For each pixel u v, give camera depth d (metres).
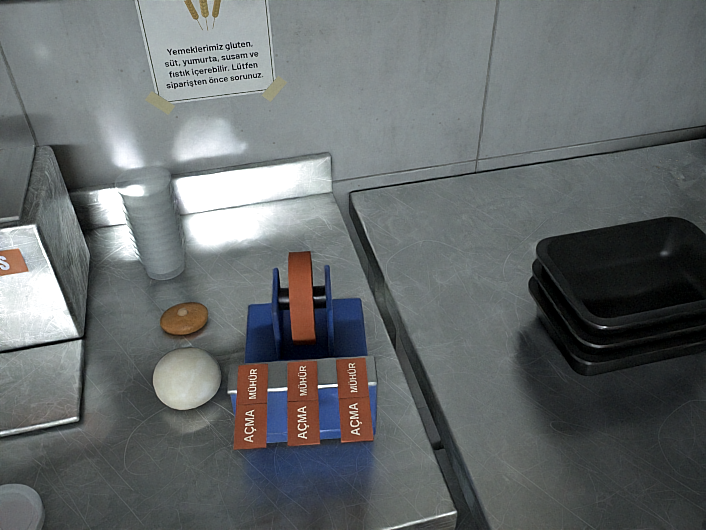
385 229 0.892
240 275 0.826
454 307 0.780
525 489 0.604
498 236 0.878
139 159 0.879
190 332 0.751
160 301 0.793
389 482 0.611
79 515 0.590
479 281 0.813
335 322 0.736
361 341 0.715
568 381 0.696
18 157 0.708
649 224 0.738
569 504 0.593
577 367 0.689
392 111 0.925
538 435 0.647
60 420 0.653
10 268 0.655
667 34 0.954
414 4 0.835
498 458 0.628
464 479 0.628
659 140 1.081
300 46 0.833
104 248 0.869
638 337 0.647
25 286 0.674
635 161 1.010
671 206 0.923
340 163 0.960
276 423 0.617
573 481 0.609
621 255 0.749
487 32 0.884
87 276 0.804
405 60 0.881
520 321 0.762
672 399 0.677
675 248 0.752
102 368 0.717
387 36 0.853
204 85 0.834
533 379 0.698
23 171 0.688
